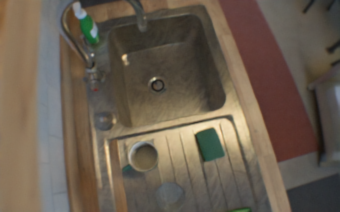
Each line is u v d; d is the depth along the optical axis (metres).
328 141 1.371
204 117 0.650
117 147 0.630
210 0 0.797
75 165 0.596
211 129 0.610
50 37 0.613
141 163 0.610
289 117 1.568
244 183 0.594
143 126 0.646
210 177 0.602
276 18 1.867
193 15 0.782
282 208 0.565
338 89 1.371
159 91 0.866
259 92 1.637
